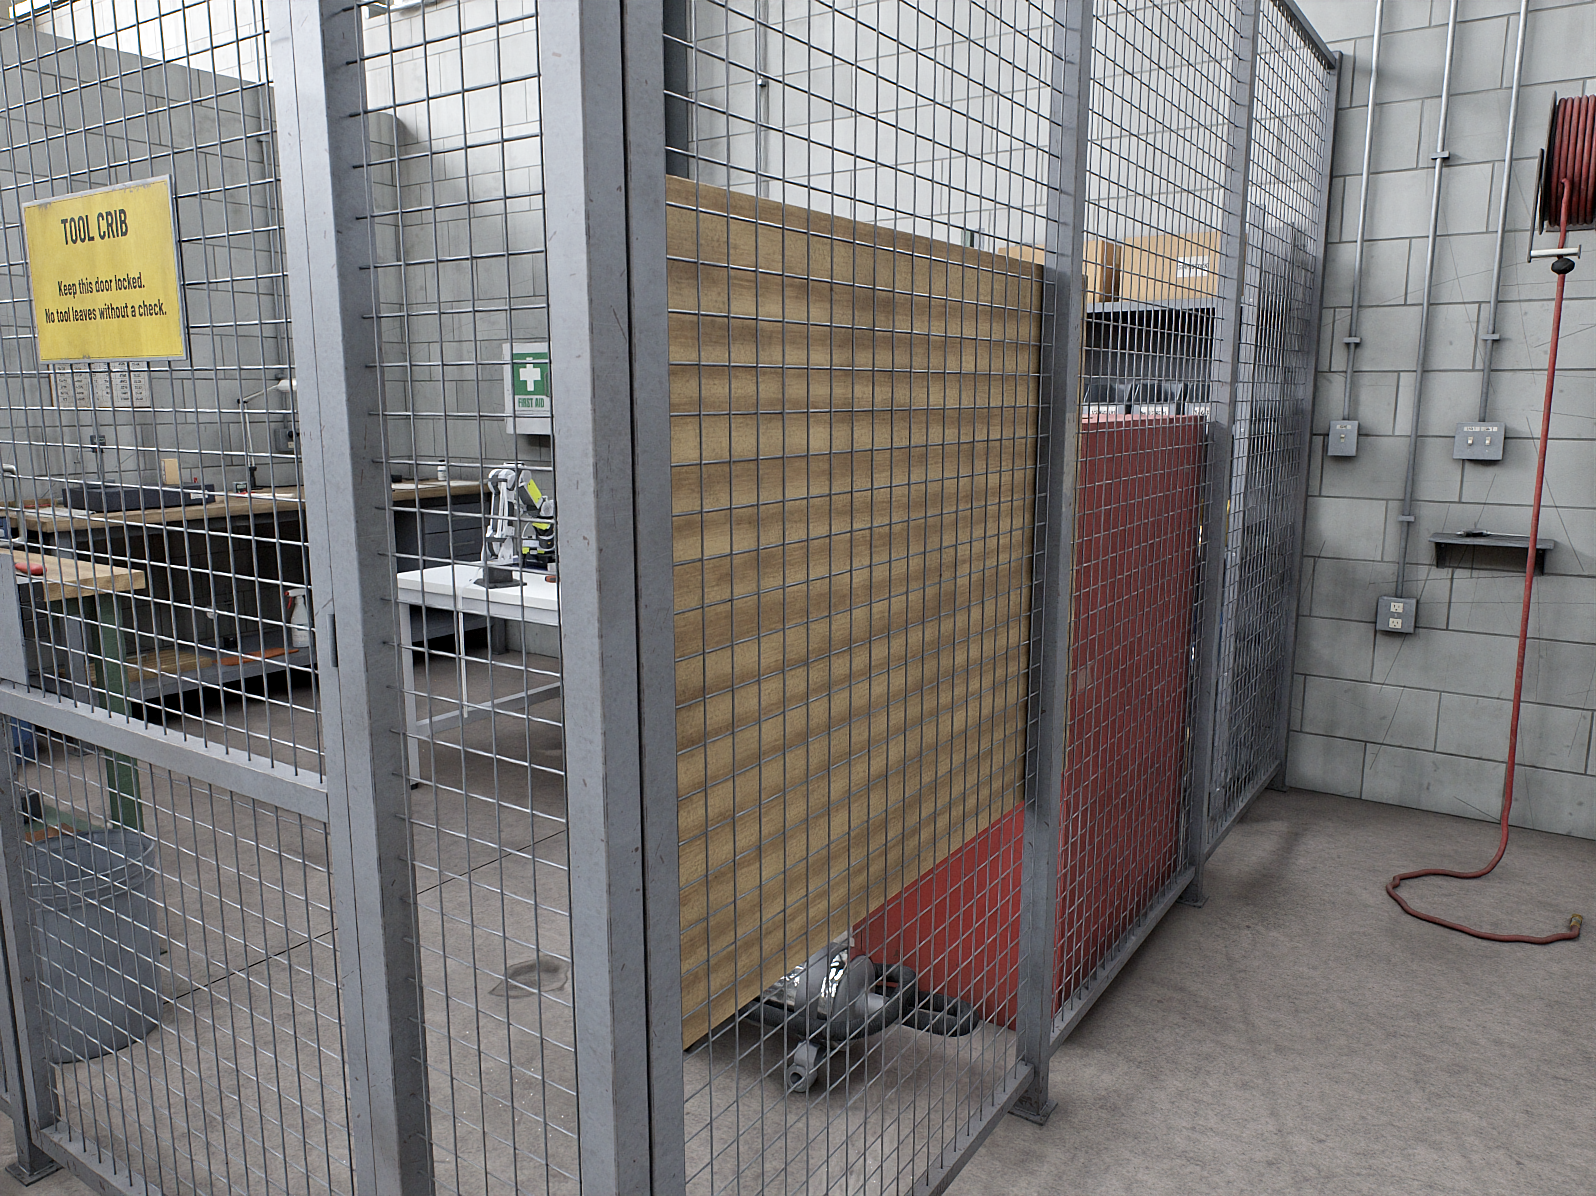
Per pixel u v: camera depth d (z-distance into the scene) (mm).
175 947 2854
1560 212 3063
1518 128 3370
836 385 1436
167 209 1333
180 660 4894
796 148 4731
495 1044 2428
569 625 1063
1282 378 3445
